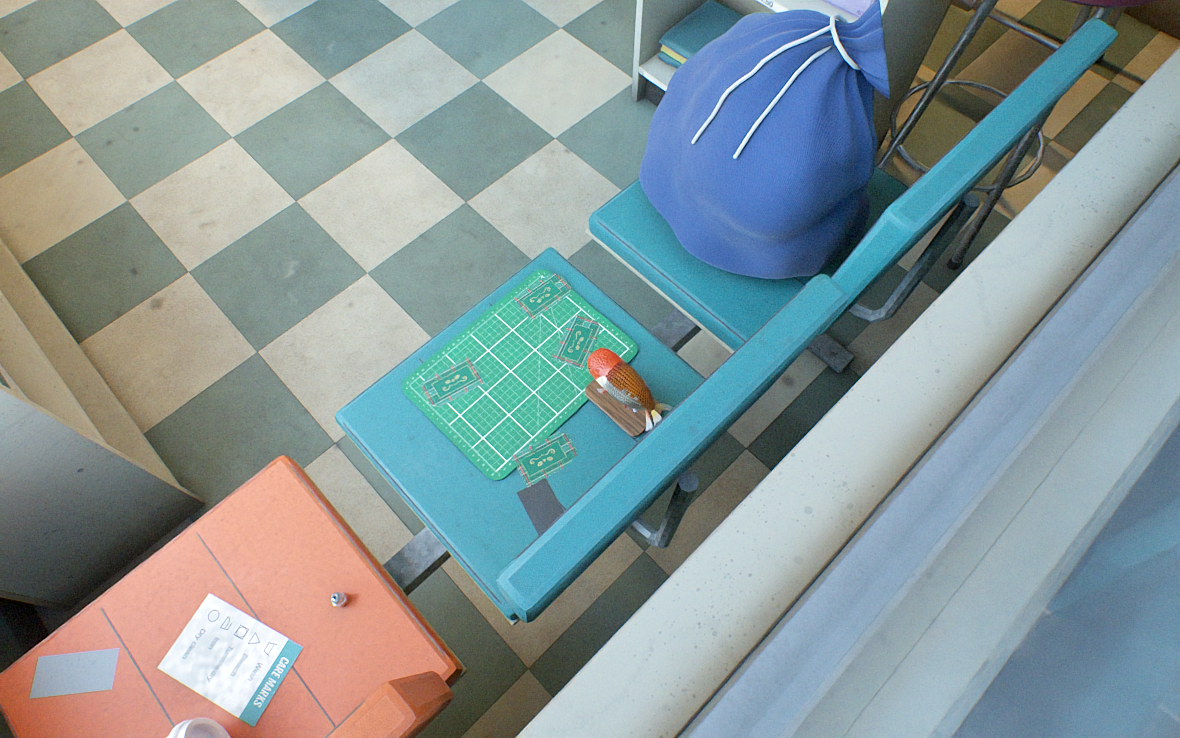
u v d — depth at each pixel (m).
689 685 0.544
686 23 1.785
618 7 2.104
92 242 1.737
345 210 1.772
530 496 0.973
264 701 0.861
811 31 0.892
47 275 1.694
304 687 0.869
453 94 1.950
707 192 1.000
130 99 1.957
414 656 0.883
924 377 0.660
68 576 1.282
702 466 1.460
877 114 1.620
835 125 0.903
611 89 1.951
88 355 1.594
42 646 0.894
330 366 1.575
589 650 1.303
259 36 2.066
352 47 2.040
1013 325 0.684
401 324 1.621
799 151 0.896
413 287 1.666
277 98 1.952
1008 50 2.001
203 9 2.123
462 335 1.085
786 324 0.655
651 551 1.383
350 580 0.926
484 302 1.116
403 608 0.911
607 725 0.533
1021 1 2.094
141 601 0.917
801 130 0.896
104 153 1.868
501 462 0.993
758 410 1.515
